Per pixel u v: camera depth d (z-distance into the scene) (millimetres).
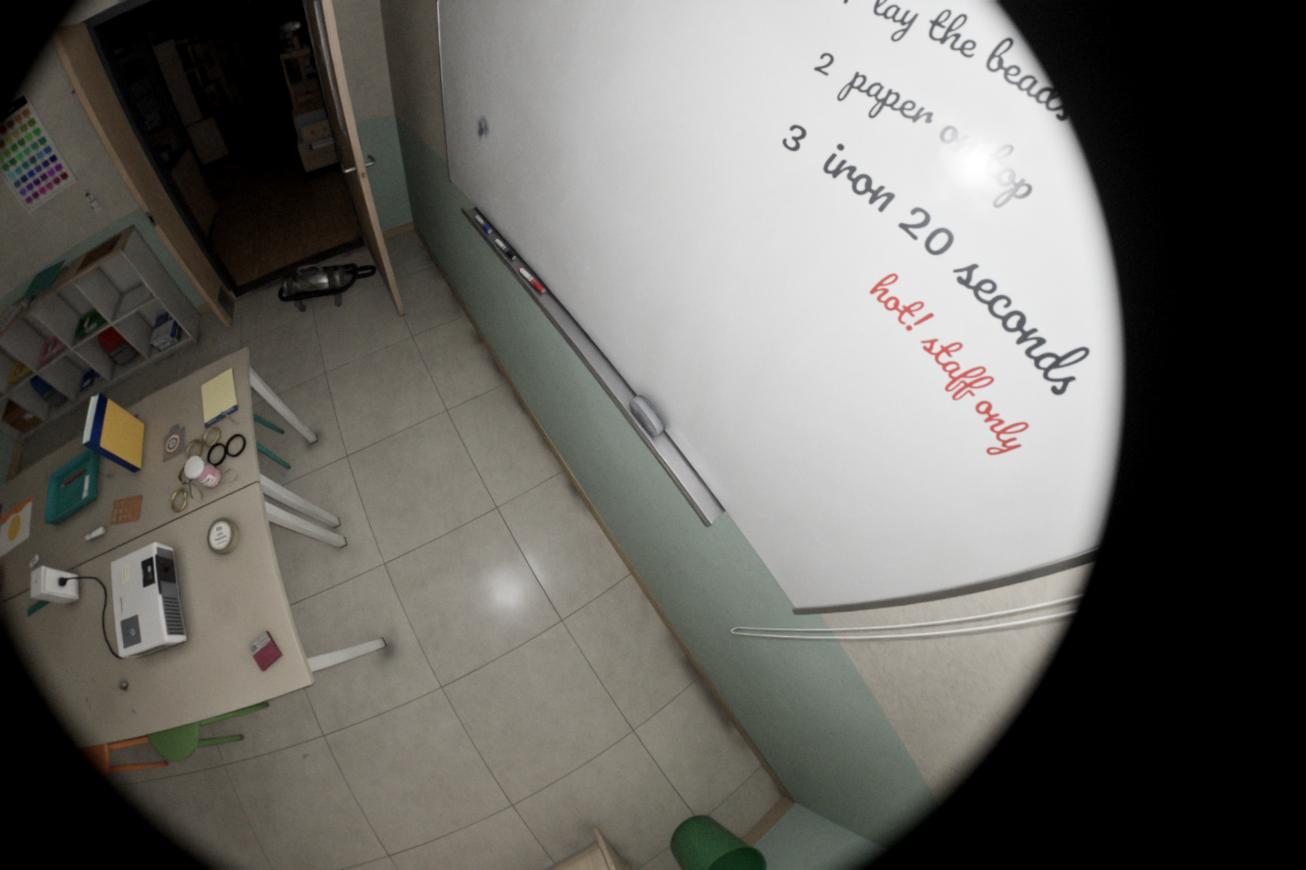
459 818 811
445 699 1112
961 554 262
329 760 881
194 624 610
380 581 1369
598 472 1363
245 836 562
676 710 1106
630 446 1056
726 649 936
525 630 1307
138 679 469
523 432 1849
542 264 1069
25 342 1108
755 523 649
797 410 483
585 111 620
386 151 2208
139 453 838
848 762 481
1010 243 161
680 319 655
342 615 1258
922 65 164
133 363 1781
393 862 649
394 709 1060
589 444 1335
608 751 1011
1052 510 150
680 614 1166
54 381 1341
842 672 498
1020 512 188
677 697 1140
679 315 653
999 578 206
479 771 944
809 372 443
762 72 314
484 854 719
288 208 3071
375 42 1590
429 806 830
